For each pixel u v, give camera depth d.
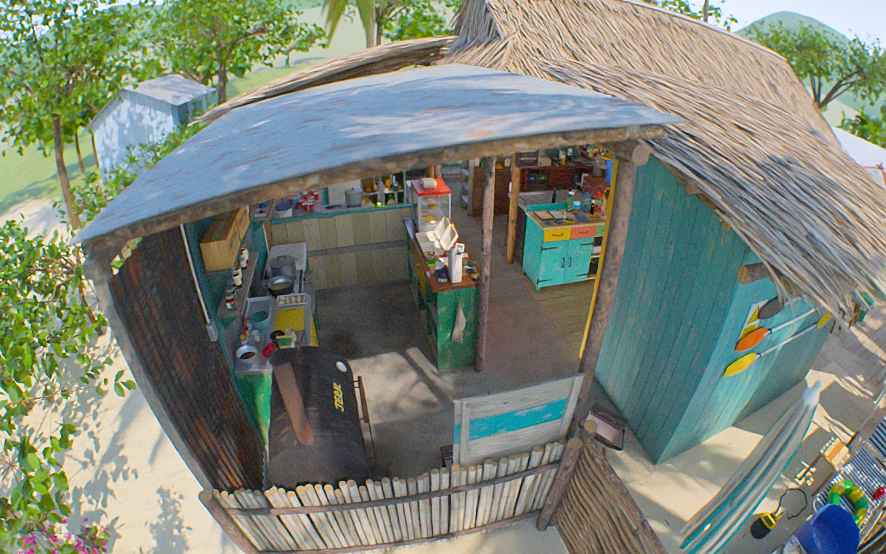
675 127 2.361
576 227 5.104
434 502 2.203
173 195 1.290
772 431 1.060
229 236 2.538
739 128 2.686
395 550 2.484
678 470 2.914
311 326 3.643
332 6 1.066
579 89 2.119
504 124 1.425
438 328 3.952
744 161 2.082
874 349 3.720
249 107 3.525
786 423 0.988
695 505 2.562
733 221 1.539
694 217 2.485
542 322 4.888
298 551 2.207
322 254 5.224
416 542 2.367
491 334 4.709
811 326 2.866
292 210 5.503
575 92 2.040
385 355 4.396
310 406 2.253
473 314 3.973
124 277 1.395
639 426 3.266
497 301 5.276
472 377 4.116
